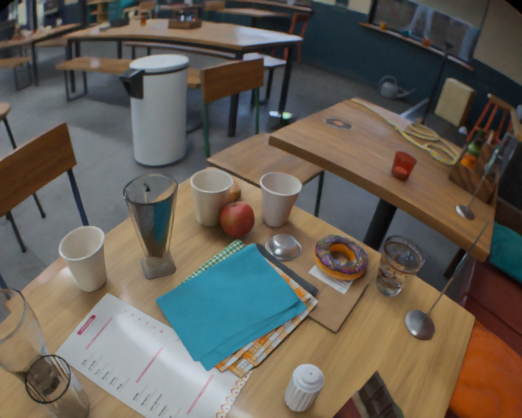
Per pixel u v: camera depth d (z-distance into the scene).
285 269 0.632
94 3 4.288
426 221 0.864
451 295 1.489
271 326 0.567
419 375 0.566
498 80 2.704
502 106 2.081
